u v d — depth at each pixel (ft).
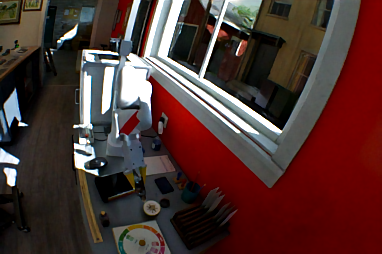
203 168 2.794
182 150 3.283
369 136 0.909
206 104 2.627
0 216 2.198
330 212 1.159
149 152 3.455
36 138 5.365
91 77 3.020
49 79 10.246
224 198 2.413
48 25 16.722
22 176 3.717
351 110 1.055
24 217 2.730
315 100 1.308
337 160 1.170
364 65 0.895
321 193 1.276
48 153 5.085
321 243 1.158
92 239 1.577
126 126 1.761
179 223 2.080
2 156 3.740
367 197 0.859
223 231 2.275
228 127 2.192
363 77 0.923
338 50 1.049
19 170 3.811
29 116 6.199
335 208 1.122
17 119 4.914
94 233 1.649
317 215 1.273
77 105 4.066
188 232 1.963
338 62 1.072
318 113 1.291
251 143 1.939
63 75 11.594
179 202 2.590
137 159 1.879
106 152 3.013
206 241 2.062
